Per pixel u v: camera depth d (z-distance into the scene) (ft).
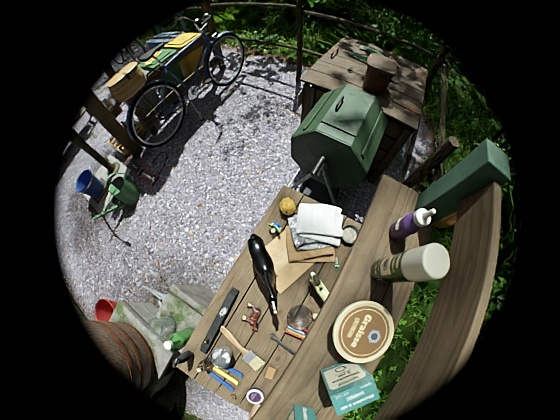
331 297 1.268
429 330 0.781
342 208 5.679
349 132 2.840
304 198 2.853
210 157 6.278
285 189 2.902
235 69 7.953
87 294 4.725
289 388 1.062
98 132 7.056
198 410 3.776
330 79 3.959
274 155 6.315
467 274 0.728
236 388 2.008
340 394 0.766
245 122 6.780
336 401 0.752
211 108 7.063
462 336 0.560
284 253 2.585
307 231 2.531
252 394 1.921
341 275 1.315
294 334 2.190
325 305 1.252
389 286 1.282
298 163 3.952
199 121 6.863
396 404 0.626
